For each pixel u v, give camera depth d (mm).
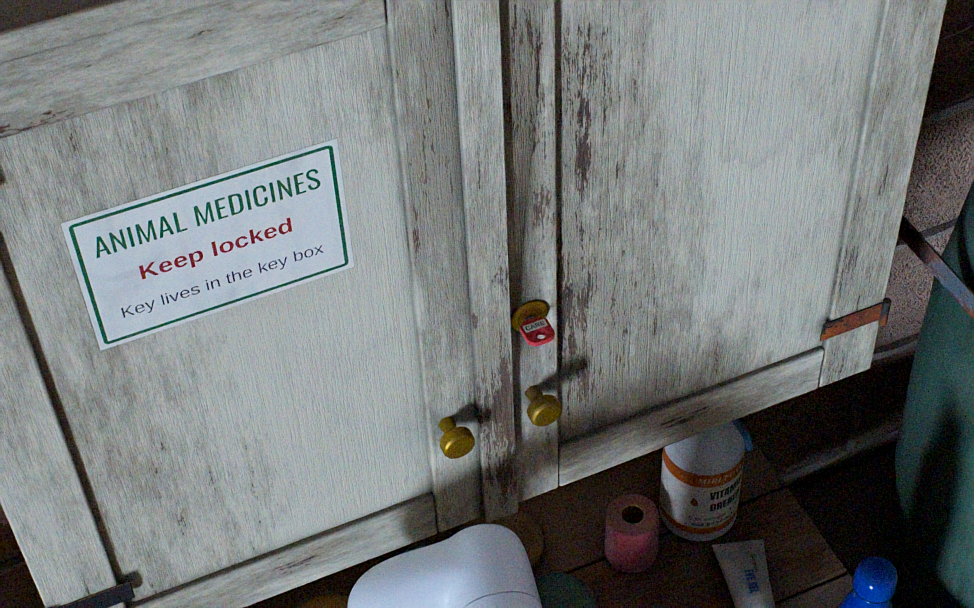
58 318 1151
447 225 1242
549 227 1292
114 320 1174
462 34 1108
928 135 1875
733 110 1299
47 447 1224
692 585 1893
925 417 1825
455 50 1119
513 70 1162
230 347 1243
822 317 1551
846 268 1500
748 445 1739
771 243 1439
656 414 1533
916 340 2155
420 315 1299
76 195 1085
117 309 1168
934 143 1890
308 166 1152
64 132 1046
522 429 1460
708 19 1219
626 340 1446
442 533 1957
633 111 1252
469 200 1220
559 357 1423
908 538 1972
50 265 1116
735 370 1550
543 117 1206
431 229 1237
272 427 1327
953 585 1873
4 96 1001
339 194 1182
